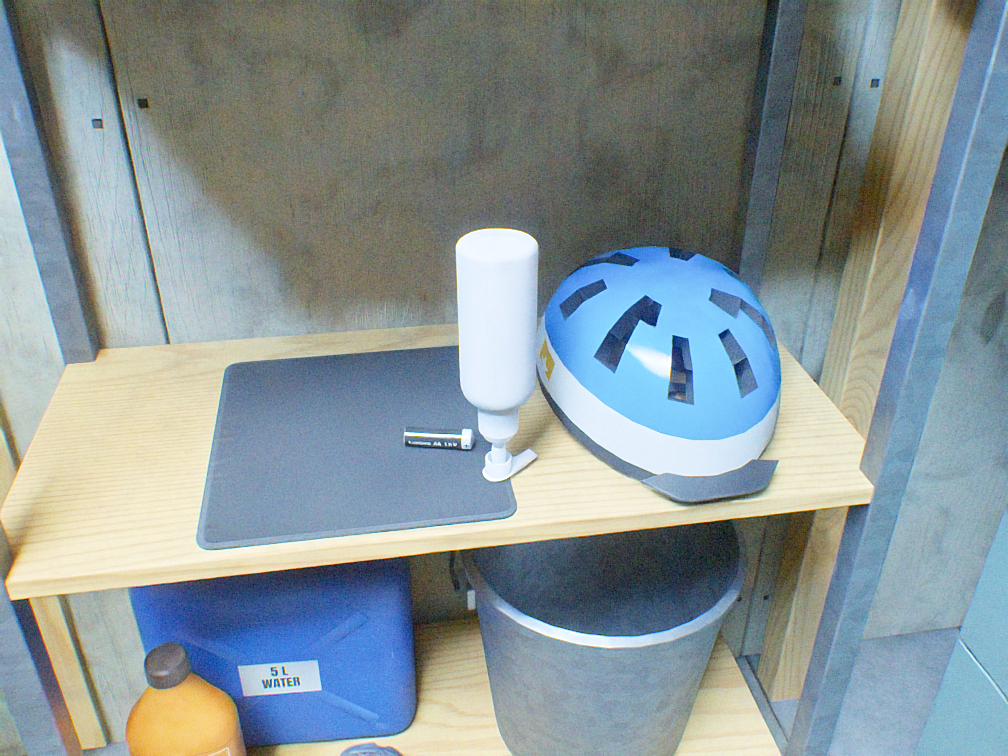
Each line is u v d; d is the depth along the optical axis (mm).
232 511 612
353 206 778
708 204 836
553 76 752
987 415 1032
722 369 612
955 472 1069
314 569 809
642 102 777
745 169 815
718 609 741
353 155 756
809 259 885
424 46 722
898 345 603
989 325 967
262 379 754
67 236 732
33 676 596
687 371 619
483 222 806
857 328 851
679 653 746
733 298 657
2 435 811
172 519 608
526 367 587
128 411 716
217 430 691
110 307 785
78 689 978
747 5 751
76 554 578
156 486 637
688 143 803
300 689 847
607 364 638
